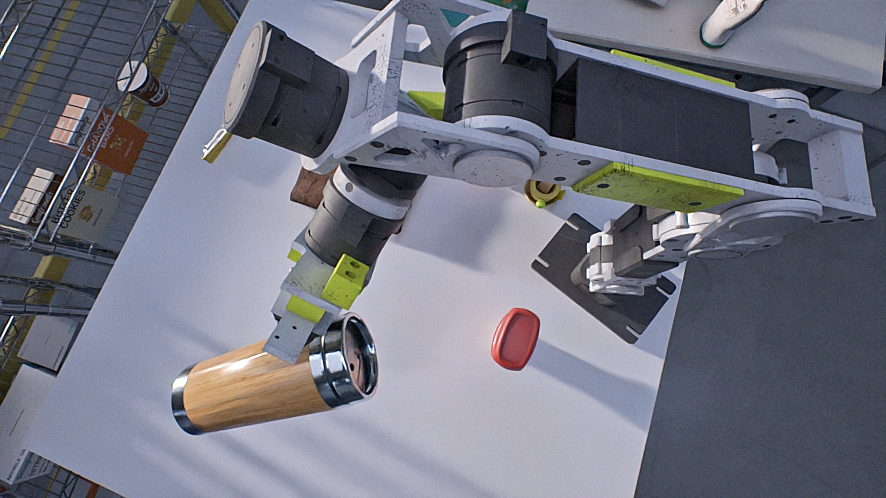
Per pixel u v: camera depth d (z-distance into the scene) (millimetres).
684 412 1431
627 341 661
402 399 681
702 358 1466
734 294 1506
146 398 720
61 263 1209
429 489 646
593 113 211
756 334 1468
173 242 785
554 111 247
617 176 211
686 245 331
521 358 523
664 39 953
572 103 248
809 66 906
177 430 702
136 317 756
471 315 703
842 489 1338
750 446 1389
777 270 1512
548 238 722
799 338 1453
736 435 1401
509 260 719
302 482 665
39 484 1572
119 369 736
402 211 287
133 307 761
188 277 765
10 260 1808
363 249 289
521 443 650
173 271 771
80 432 716
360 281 257
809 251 1518
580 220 714
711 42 923
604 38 970
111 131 1075
